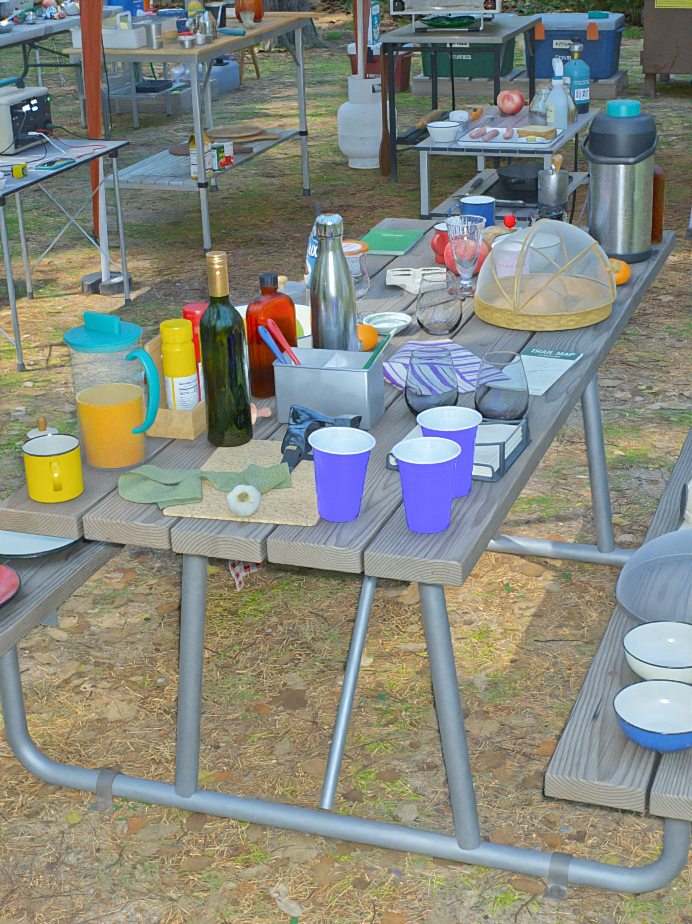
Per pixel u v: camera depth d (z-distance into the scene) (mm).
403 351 2843
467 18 7688
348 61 11686
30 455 2270
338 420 2417
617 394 4766
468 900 2565
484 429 2432
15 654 2850
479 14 10173
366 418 2512
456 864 2654
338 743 2767
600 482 3605
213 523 2206
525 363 2780
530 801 2815
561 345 2882
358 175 7894
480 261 3307
